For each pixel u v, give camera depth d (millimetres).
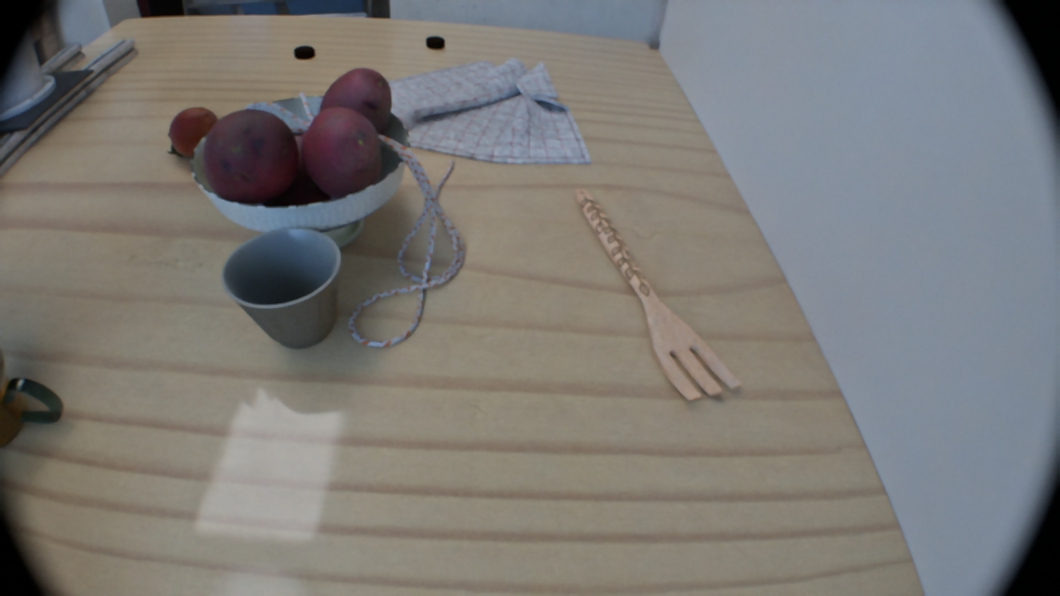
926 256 344
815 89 484
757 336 470
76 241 469
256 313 350
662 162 676
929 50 334
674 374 418
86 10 1258
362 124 379
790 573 320
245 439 350
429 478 346
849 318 428
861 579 318
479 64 838
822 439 396
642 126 744
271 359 400
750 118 619
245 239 494
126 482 315
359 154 376
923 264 346
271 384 384
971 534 280
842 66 441
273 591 284
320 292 357
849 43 429
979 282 296
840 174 446
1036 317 251
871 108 403
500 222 551
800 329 482
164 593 272
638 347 446
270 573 291
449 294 469
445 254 507
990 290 287
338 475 340
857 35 417
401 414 378
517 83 734
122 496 308
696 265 533
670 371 421
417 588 296
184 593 275
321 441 356
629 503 347
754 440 391
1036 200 251
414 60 837
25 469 305
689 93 824
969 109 301
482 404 391
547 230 549
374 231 520
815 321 477
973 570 271
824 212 469
